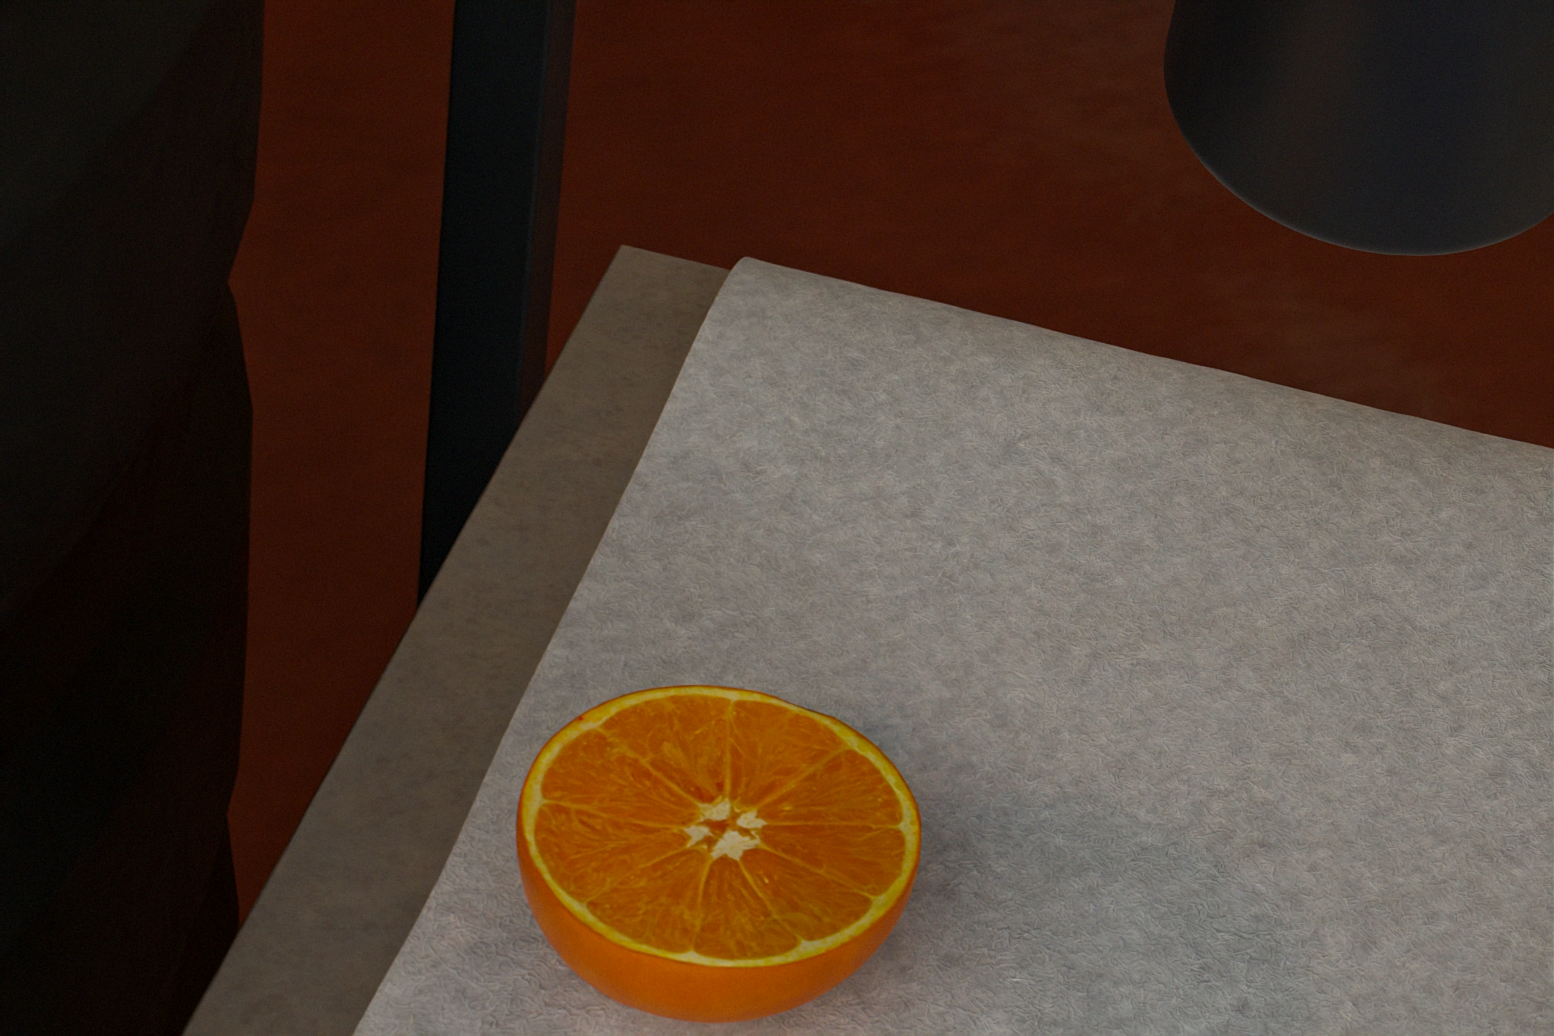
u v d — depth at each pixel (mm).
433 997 621
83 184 711
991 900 670
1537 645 768
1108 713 720
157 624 855
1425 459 808
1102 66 2869
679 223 2560
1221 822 701
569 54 1084
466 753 677
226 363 944
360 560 2190
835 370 789
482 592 715
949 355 802
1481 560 785
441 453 1145
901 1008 642
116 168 725
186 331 798
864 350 797
